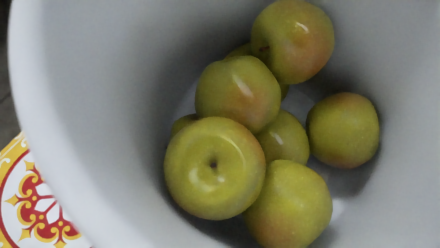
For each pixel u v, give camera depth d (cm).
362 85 38.8
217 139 26.2
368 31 34.2
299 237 28.2
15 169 41.8
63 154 14.0
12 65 15.3
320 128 35.6
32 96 14.7
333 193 40.8
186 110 43.9
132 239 13.0
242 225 39.6
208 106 30.8
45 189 41.0
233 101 29.8
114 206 13.8
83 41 20.3
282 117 35.4
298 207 28.0
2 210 40.3
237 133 26.7
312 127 36.4
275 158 34.1
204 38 38.2
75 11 19.4
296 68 32.1
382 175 35.1
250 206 29.8
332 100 36.4
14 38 15.6
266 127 32.0
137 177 22.8
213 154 26.3
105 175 15.8
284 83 34.7
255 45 35.3
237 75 30.1
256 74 30.5
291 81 33.8
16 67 15.2
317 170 41.2
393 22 31.4
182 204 26.3
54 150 14.0
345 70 40.0
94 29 21.7
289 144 34.2
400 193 30.0
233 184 25.6
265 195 29.0
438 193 25.1
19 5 16.1
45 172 13.9
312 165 41.4
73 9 19.2
